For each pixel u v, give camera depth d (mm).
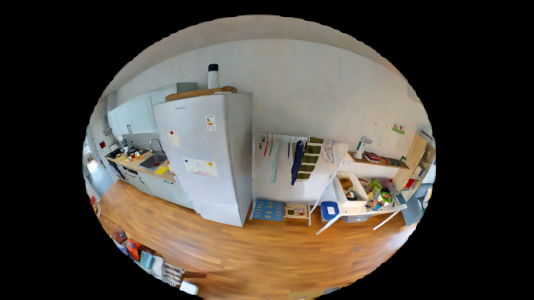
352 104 988
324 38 490
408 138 949
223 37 621
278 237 1480
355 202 1003
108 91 780
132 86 1109
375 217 1545
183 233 1402
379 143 1146
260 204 1916
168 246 1130
